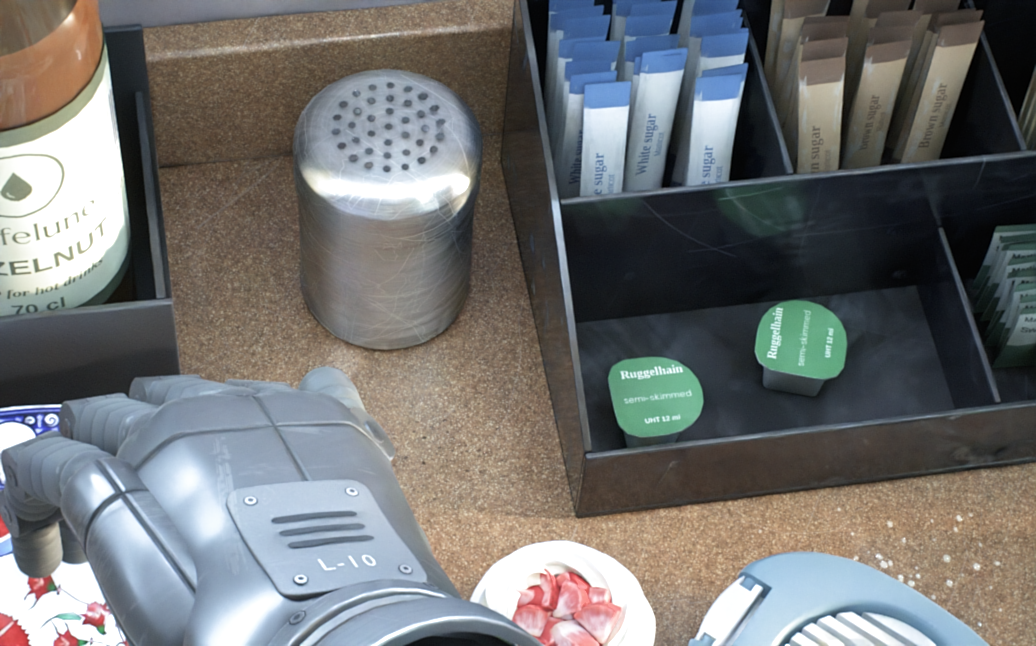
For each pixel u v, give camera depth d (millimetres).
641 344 905
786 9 866
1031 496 883
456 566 851
